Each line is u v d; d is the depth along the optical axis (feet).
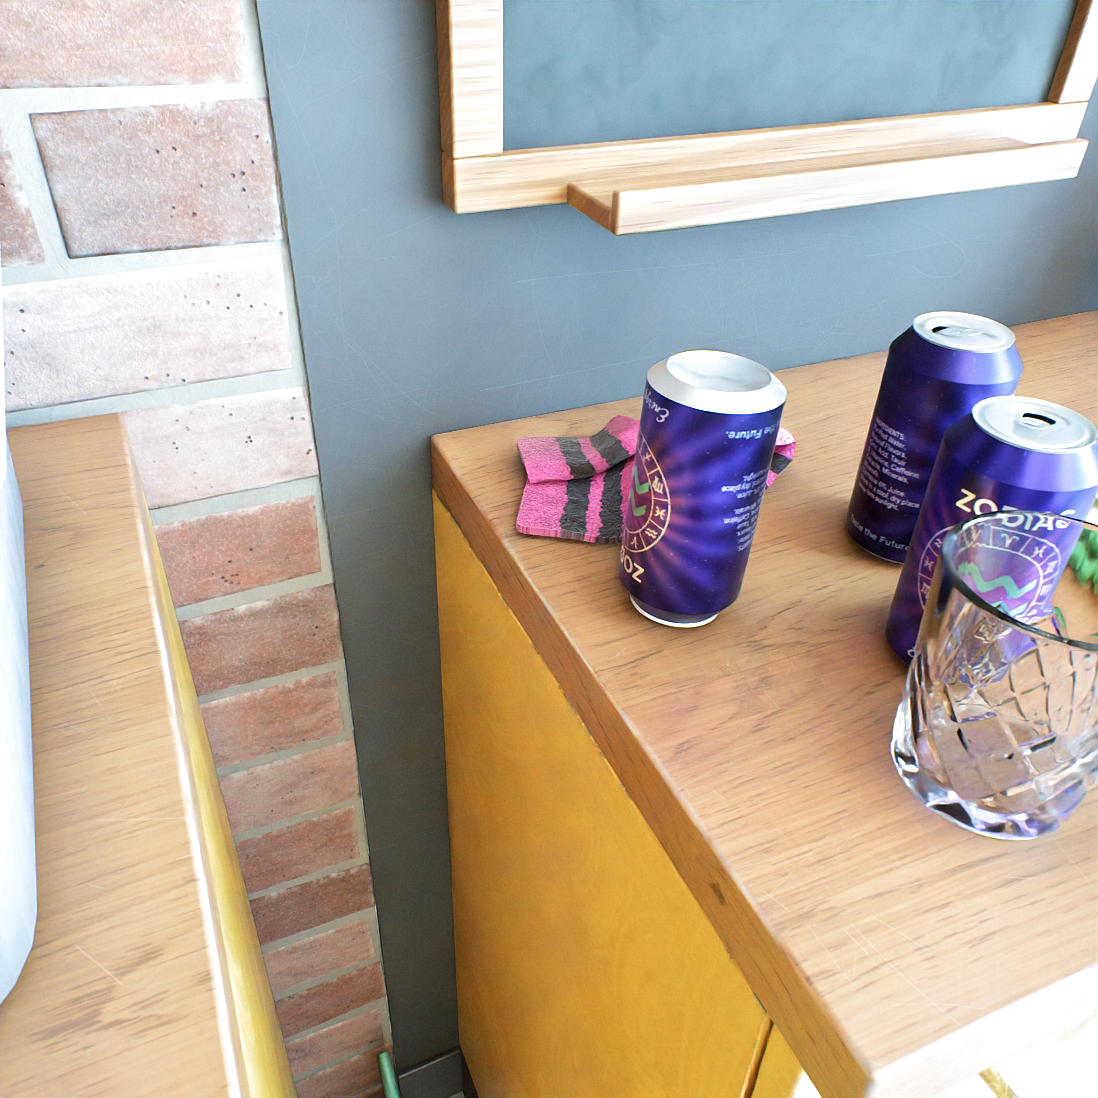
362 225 1.689
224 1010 0.822
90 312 1.591
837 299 2.234
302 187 1.614
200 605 1.999
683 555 1.379
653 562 1.407
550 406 2.067
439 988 3.174
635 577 1.447
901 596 1.396
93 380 1.652
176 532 1.877
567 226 1.851
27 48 1.372
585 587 1.567
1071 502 1.190
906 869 1.142
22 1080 0.771
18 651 1.052
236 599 2.027
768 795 1.226
